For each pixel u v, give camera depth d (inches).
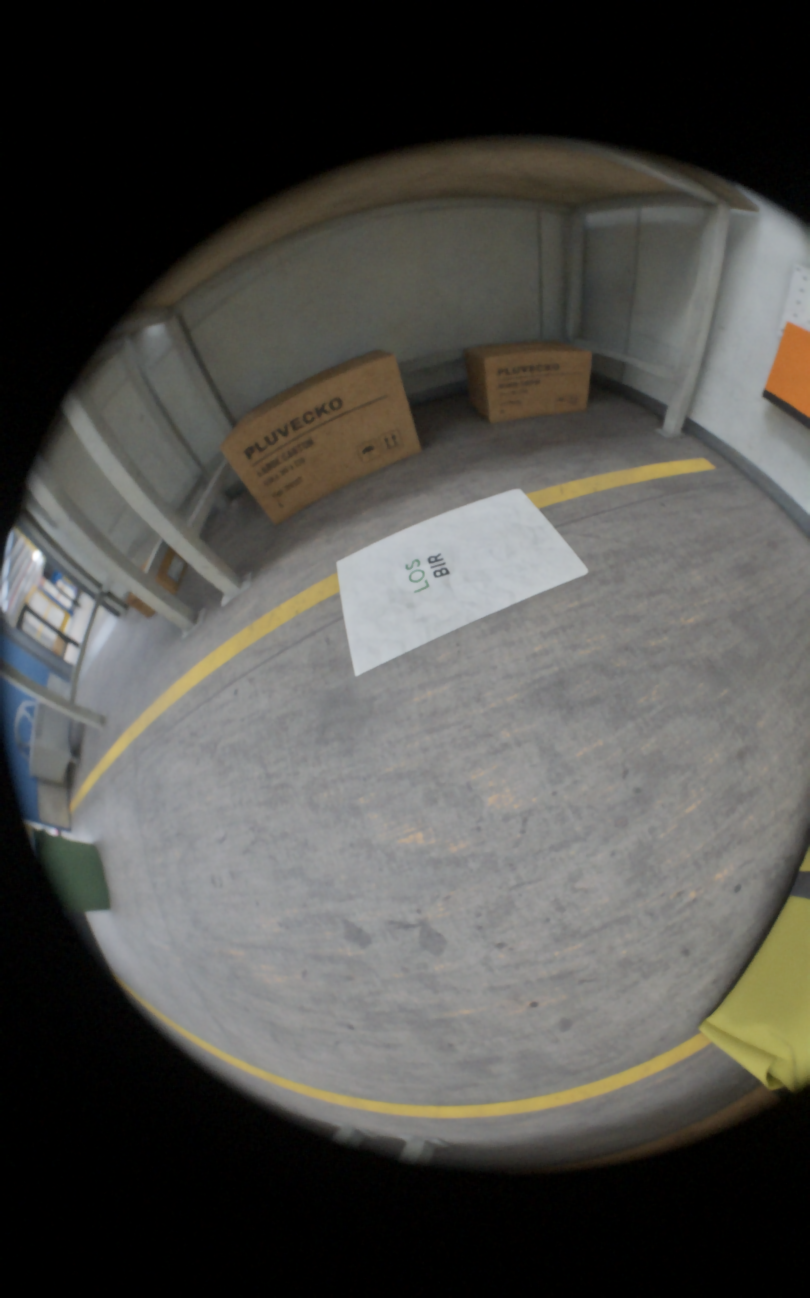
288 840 11.39
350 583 17.95
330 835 11.69
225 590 17.74
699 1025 5.56
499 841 11.70
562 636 15.69
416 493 21.68
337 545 19.81
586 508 19.89
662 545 18.25
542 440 24.60
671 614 16.00
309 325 14.92
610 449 23.77
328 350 19.27
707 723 13.32
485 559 18.06
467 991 8.26
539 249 14.43
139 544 18.11
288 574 19.07
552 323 26.43
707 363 17.83
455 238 10.95
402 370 24.63
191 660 16.48
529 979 8.58
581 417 27.20
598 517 19.45
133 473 5.80
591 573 17.35
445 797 12.59
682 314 15.11
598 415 27.57
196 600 19.47
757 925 8.23
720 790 11.86
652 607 16.23
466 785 12.80
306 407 15.20
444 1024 7.10
